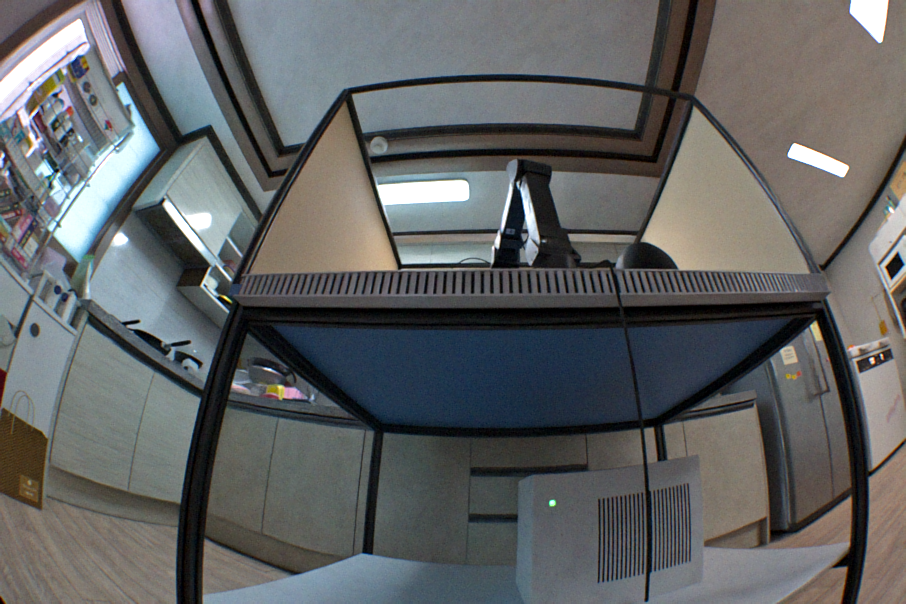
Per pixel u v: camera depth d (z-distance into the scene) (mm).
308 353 703
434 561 1088
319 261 890
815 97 1051
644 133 1655
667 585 433
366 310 499
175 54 1188
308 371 735
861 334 1689
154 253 1610
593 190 2075
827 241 2036
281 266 702
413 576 757
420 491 1263
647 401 950
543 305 452
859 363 1096
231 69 1360
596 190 2073
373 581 657
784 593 183
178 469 1169
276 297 470
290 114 1722
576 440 1325
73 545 281
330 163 928
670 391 871
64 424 574
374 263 1366
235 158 1904
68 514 408
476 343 608
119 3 721
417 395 903
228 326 494
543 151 1893
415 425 1261
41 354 515
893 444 657
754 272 421
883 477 503
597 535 533
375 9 1240
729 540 945
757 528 927
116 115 875
